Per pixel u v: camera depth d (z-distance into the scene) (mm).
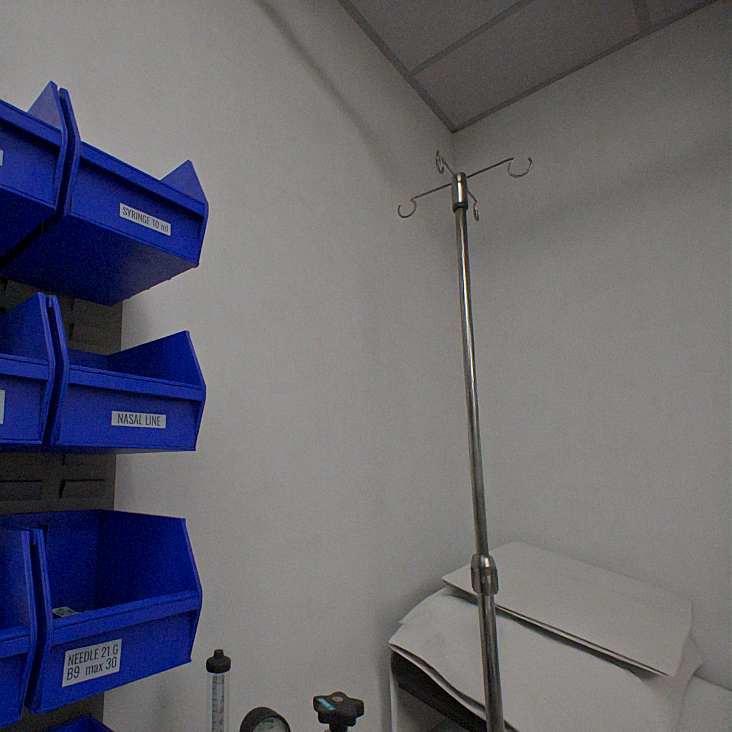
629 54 1317
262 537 832
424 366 1334
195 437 481
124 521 553
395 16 1237
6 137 380
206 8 868
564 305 1361
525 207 1461
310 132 1058
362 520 1049
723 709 956
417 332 1325
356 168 1181
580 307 1334
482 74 1414
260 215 914
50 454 574
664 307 1209
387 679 1053
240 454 815
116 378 412
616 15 1240
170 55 797
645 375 1221
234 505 795
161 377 530
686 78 1227
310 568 912
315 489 947
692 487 1141
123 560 546
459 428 1455
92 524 587
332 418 1010
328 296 1044
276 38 1004
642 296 1242
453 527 1357
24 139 390
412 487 1218
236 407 820
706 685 1048
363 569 1033
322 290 1031
